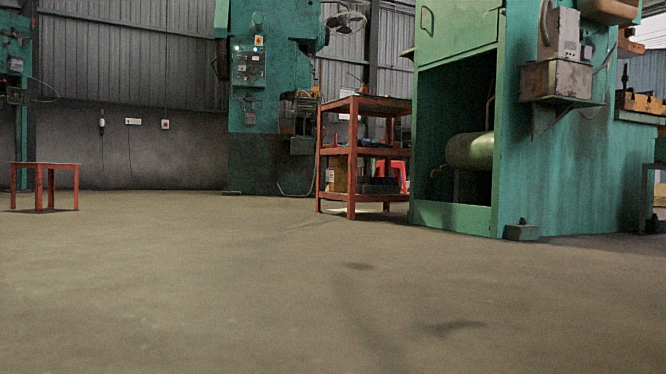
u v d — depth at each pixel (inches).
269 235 78.88
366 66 295.06
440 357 27.71
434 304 39.15
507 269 55.08
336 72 286.13
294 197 201.75
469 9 89.18
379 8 292.92
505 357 27.99
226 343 29.01
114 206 129.15
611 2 85.95
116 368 24.96
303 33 208.85
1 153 204.41
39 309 34.83
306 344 29.22
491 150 91.93
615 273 54.47
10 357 26.01
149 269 49.69
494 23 83.30
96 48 224.08
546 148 87.66
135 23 227.73
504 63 81.39
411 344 29.72
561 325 34.44
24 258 53.72
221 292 41.12
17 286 41.25
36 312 34.10
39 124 210.64
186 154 241.96
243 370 25.15
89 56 222.31
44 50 213.55
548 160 88.08
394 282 46.79
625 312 38.33
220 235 77.23
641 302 41.66
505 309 38.24
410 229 93.41
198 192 222.87
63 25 217.17
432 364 26.65
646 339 31.89
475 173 104.72
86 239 69.05
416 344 29.74
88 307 35.66
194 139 243.55
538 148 86.59
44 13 212.06
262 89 207.55
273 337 30.29
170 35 239.29
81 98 223.22
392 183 128.22
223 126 250.51
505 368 26.37
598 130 95.04
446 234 86.92
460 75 110.29
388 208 137.50
